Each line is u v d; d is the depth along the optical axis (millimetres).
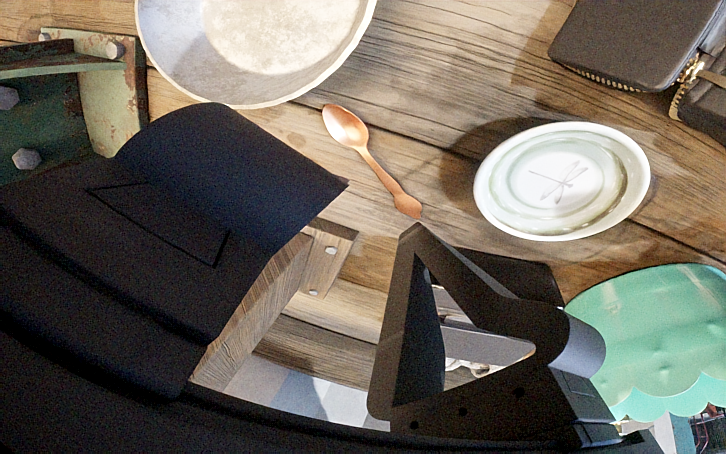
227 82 152
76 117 204
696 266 169
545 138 138
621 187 142
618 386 125
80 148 226
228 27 142
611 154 134
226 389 294
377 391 57
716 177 131
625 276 195
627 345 145
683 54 67
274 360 334
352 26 130
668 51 71
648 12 71
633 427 352
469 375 387
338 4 124
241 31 143
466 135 160
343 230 229
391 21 127
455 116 154
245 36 145
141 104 192
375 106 161
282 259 196
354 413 335
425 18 122
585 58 98
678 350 117
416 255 94
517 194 168
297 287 281
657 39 73
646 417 164
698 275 159
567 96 131
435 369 66
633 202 137
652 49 75
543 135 134
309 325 400
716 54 63
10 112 138
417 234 102
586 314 199
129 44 151
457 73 138
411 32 129
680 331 126
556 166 150
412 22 125
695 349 110
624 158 130
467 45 127
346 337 400
